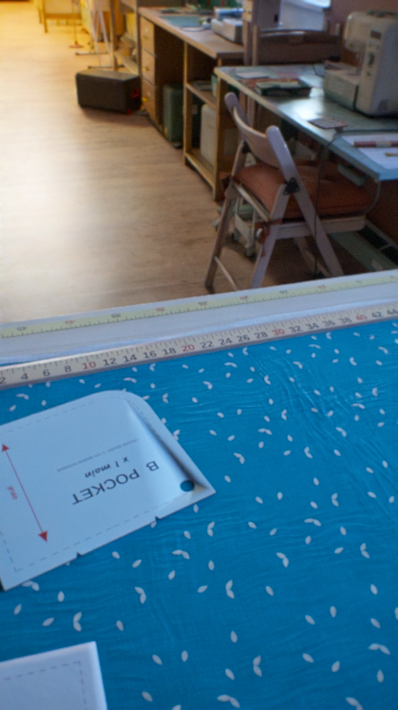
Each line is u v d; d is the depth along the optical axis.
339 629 0.350
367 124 1.887
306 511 0.420
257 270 1.973
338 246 2.826
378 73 1.847
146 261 2.647
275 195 1.902
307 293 0.671
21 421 0.485
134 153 3.875
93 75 4.575
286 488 0.437
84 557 0.385
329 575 0.379
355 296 0.670
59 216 3.021
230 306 0.645
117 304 2.343
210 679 0.325
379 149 1.670
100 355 0.556
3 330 0.594
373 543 0.400
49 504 0.417
